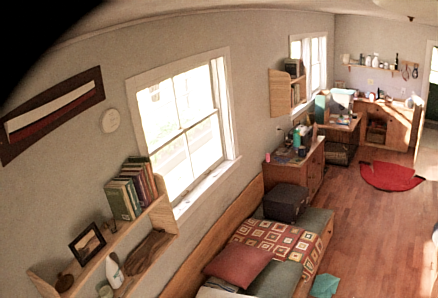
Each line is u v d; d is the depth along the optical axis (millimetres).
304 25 2859
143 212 1453
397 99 4593
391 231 3528
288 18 2444
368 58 4092
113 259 1542
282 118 3231
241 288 2426
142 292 1863
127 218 1396
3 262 838
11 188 784
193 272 2356
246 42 2004
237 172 2669
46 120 798
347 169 4470
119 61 1044
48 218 1036
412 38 3663
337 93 4130
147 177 1417
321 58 3937
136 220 1413
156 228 1804
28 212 914
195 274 2391
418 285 3006
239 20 1768
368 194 4024
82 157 1116
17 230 879
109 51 948
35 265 1022
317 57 3915
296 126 3430
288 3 1631
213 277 2488
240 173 2728
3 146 657
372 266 3162
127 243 1624
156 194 1525
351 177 4311
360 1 1306
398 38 3739
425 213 3790
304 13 2722
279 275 2511
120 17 709
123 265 1625
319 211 3071
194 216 2235
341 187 4122
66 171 1053
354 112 4527
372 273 3100
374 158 4758
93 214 1310
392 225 3601
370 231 3518
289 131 3255
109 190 1283
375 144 5036
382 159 4748
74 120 976
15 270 912
